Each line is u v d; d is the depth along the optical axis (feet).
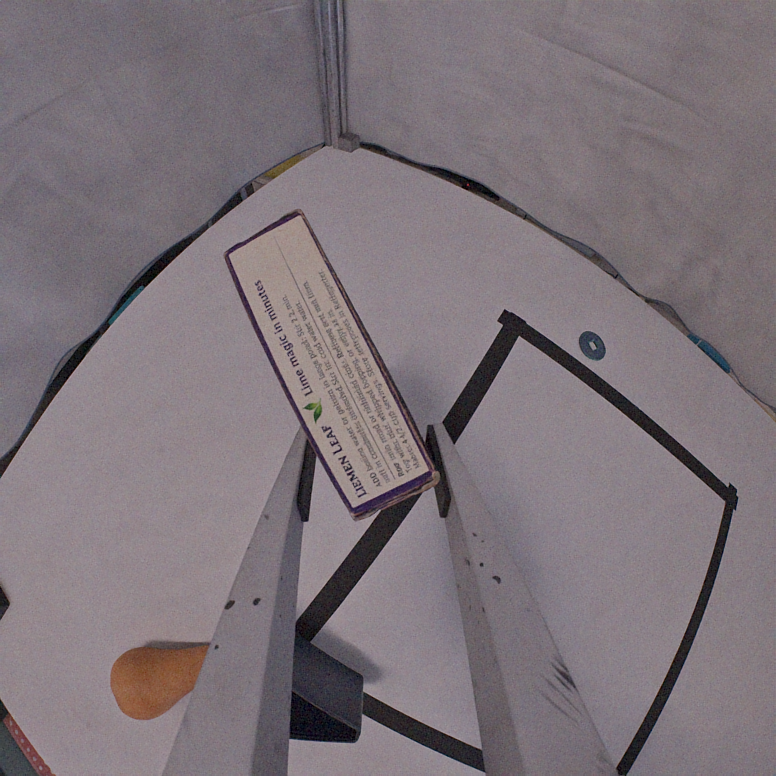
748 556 0.897
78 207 0.833
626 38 0.599
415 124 1.393
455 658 0.814
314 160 1.597
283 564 0.216
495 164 1.406
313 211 1.426
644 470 1.045
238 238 1.357
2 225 0.598
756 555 0.896
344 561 0.921
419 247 1.359
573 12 0.630
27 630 0.692
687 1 0.423
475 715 0.735
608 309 1.306
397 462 0.294
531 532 0.966
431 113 1.300
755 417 1.150
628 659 0.783
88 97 0.607
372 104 1.425
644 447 1.078
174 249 4.501
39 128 0.558
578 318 1.273
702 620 0.813
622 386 1.169
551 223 1.424
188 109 0.927
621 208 1.157
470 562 0.219
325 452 0.289
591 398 1.143
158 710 0.563
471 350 1.189
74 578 0.802
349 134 1.577
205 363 1.131
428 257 1.339
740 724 0.622
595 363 1.199
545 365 1.183
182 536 0.910
